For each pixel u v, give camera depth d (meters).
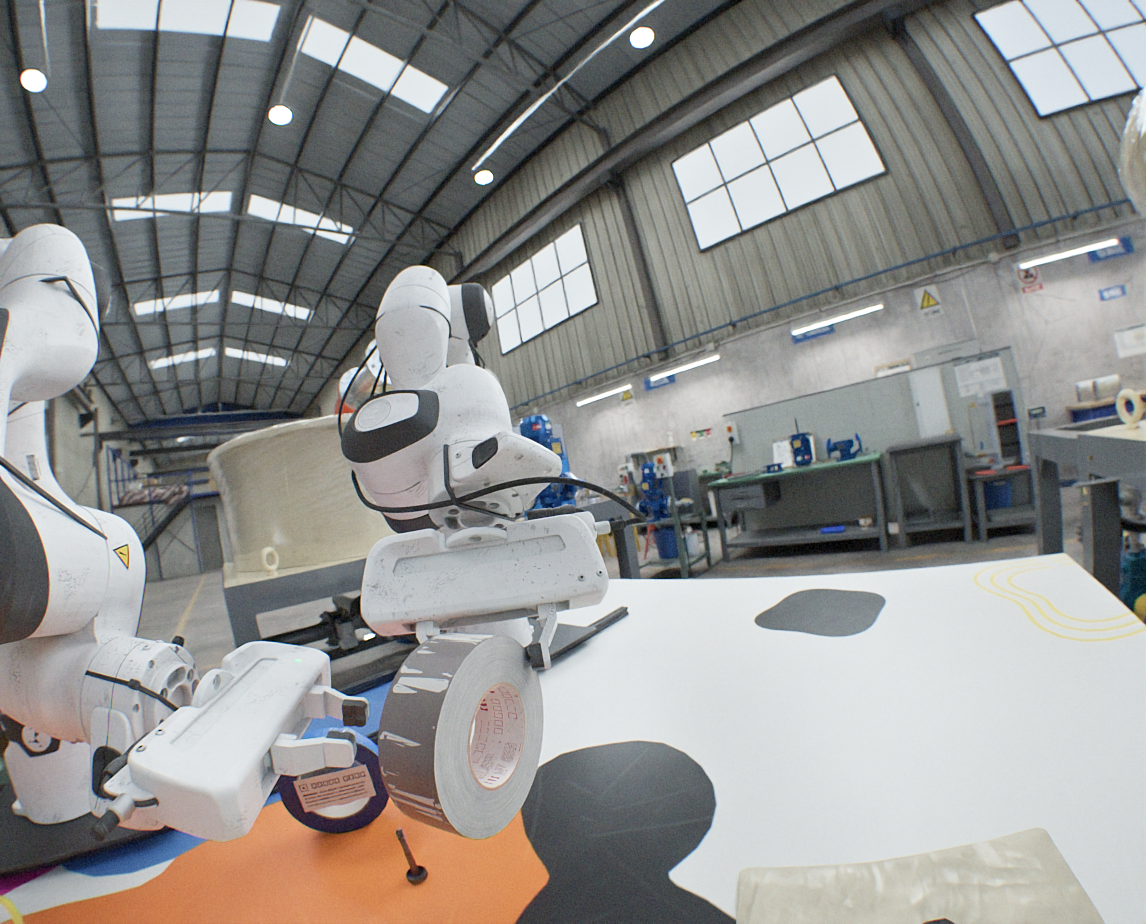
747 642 0.656
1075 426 0.914
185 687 0.221
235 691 0.228
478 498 0.352
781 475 3.385
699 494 3.887
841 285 4.474
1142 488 0.407
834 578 0.831
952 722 0.295
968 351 3.412
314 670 0.284
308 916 0.219
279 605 1.196
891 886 0.167
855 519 3.486
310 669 0.283
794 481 3.912
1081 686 0.231
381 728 0.211
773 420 4.014
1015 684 0.294
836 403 3.531
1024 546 1.898
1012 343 3.189
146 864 0.230
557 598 0.313
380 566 0.324
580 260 7.779
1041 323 2.900
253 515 1.507
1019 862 0.125
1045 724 0.222
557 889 0.254
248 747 0.171
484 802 0.219
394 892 0.256
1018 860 0.126
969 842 0.168
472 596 0.312
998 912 0.105
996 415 2.282
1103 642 0.260
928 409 2.886
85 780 0.271
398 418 0.385
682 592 1.029
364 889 0.257
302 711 0.251
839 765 0.312
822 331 4.878
